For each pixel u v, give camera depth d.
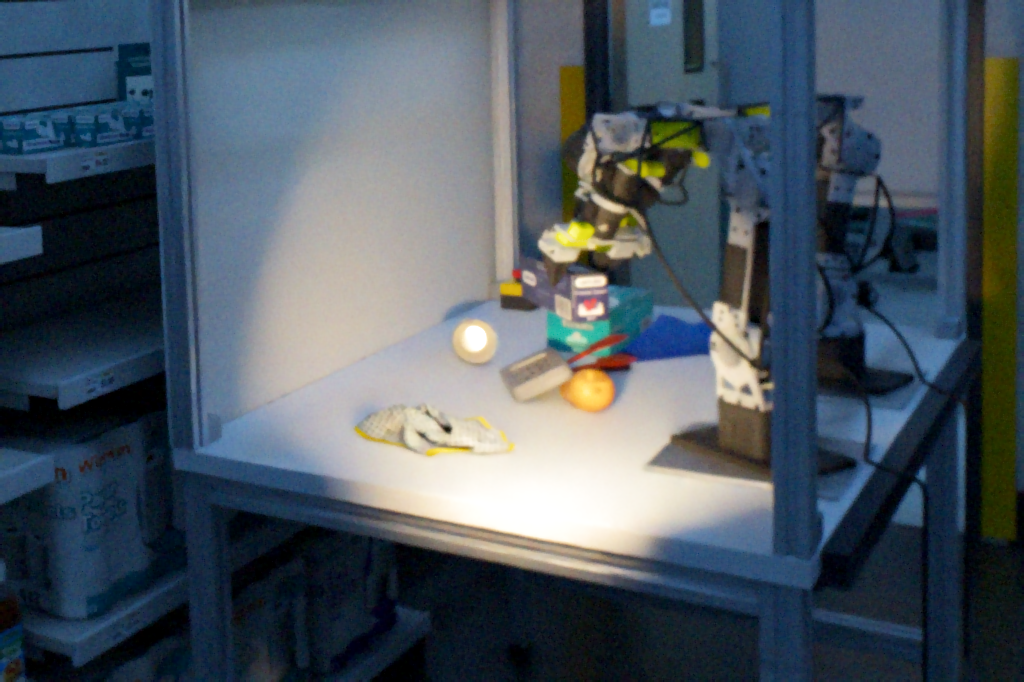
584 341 2.579
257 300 2.339
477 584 3.553
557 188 4.252
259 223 2.340
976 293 3.598
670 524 1.744
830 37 4.834
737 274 1.926
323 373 2.518
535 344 2.677
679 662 3.088
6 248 2.002
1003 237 3.552
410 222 2.781
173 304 2.125
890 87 4.738
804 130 1.566
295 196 2.430
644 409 2.227
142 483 2.318
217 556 2.152
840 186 2.262
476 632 3.284
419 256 2.816
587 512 1.798
